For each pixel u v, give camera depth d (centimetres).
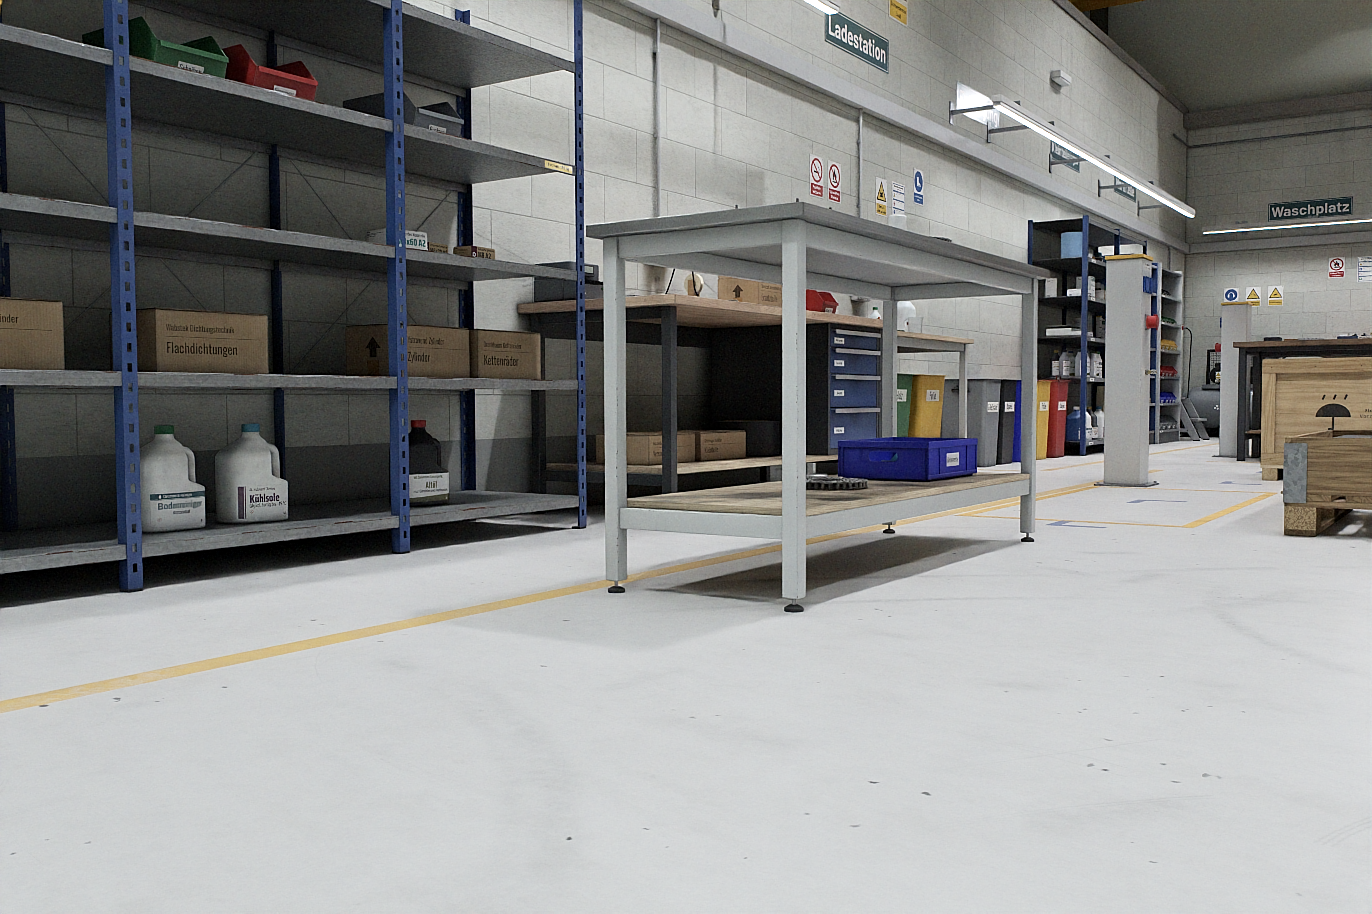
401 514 377.3
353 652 229.7
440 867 123.4
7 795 146.6
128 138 300.1
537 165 426.0
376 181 443.6
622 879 120.1
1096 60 1192.6
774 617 265.0
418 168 445.5
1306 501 416.3
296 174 414.4
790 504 270.2
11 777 153.7
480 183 488.1
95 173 355.8
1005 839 130.6
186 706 189.3
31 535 324.9
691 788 148.2
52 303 299.1
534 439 510.4
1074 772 154.0
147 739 170.8
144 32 316.8
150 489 328.2
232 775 154.1
